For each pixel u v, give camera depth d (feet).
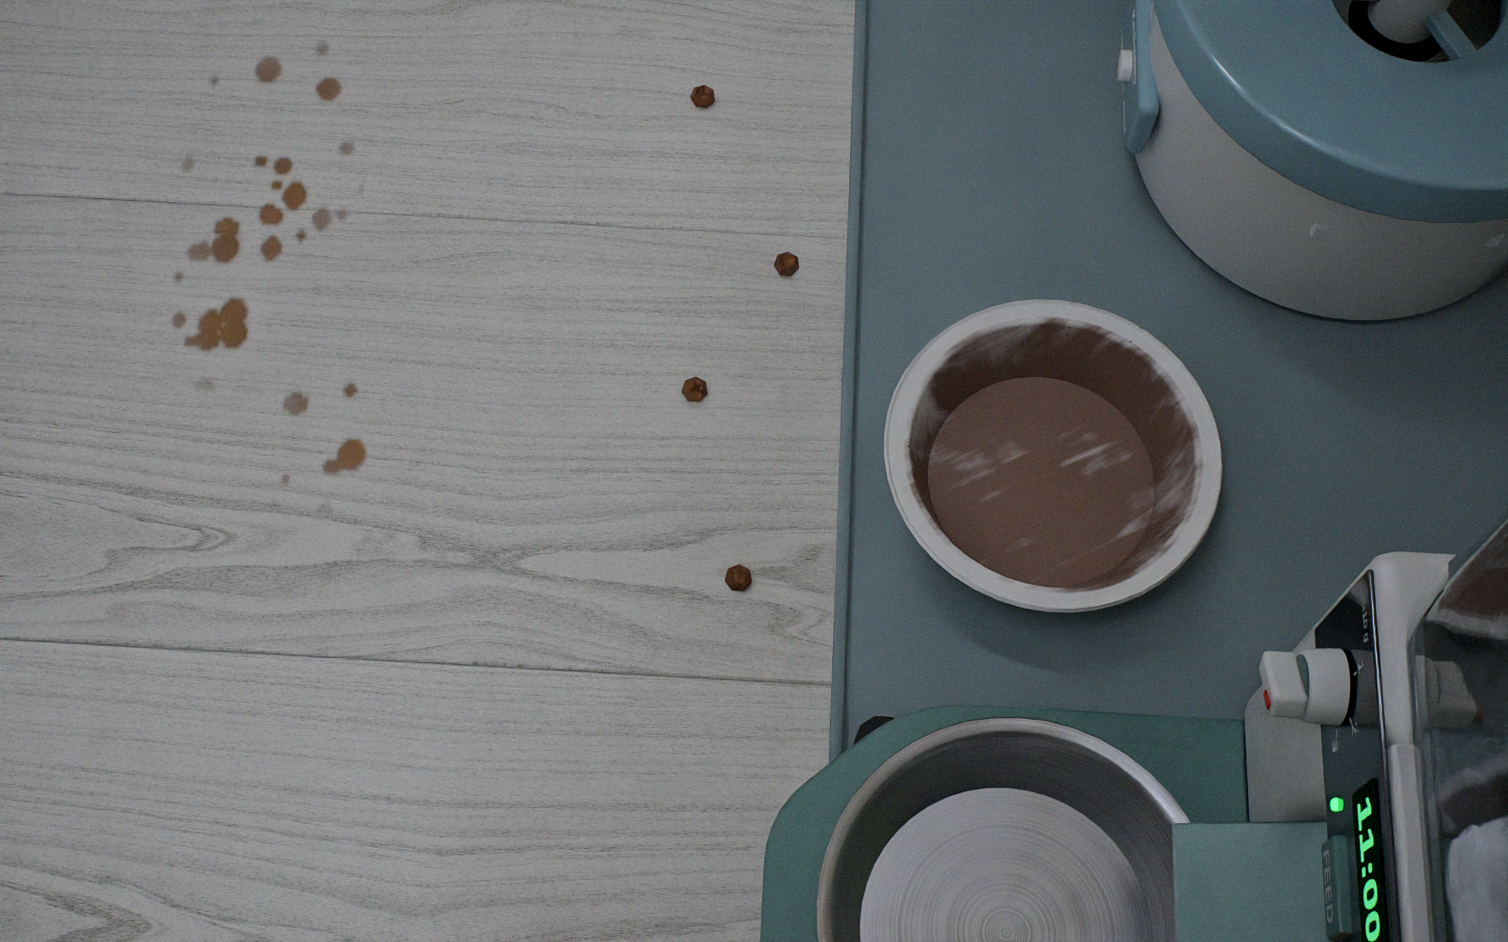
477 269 2.727
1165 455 2.556
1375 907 1.890
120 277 2.716
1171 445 2.544
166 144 2.799
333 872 2.406
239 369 2.665
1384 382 2.667
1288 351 2.683
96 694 2.488
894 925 2.327
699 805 2.442
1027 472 2.580
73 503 2.587
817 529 2.585
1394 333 2.695
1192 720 2.437
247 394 2.651
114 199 2.769
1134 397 2.584
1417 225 2.408
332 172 2.784
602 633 2.527
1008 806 2.383
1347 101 2.370
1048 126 2.817
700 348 2.684
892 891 2.342
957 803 2.384
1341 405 2.653
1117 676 2.504
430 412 2.643
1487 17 2.558
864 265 2.727
